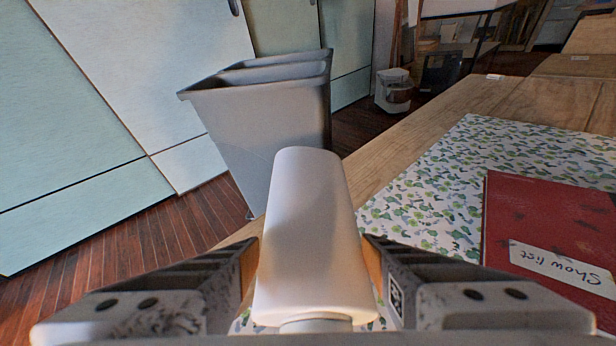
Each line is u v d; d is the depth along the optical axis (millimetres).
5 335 981
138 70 1178
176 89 1329
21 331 985
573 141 386
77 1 953
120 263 1212
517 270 212
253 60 1031
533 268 212
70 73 1044
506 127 454
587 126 419
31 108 1011
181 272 76
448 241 266
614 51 1432
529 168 348
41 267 1273
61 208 1232
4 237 1132
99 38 1038
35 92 999
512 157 375
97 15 1005
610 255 212
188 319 55
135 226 1443
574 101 502
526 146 394
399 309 74
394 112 2178
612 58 1342
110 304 56
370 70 2617
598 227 235
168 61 1247
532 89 588
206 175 1703
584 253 216
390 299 82
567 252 219
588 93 523
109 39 1061
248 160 805
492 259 224
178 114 1394
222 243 315
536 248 227
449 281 73
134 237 1361
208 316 65
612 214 245
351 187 373
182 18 1208
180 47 1256
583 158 348
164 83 1277
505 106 532
